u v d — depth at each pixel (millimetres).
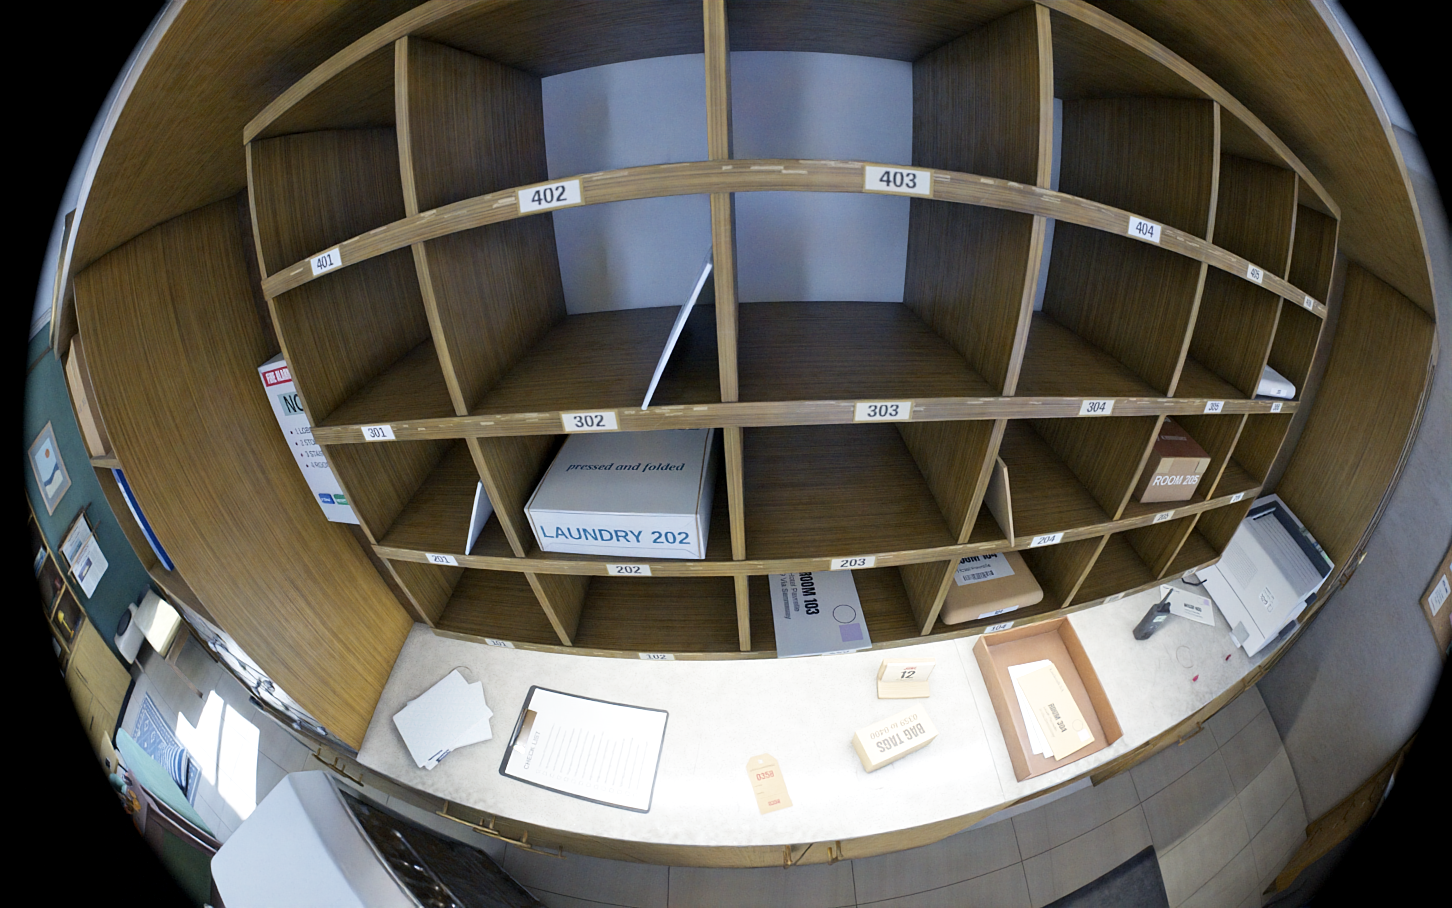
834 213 475
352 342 365
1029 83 204
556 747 702
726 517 451
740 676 870
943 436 437
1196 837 626
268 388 470
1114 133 311
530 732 722
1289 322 325
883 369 359
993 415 326
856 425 594
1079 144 375
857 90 396
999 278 304
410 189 219
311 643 552
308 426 515
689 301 270
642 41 312
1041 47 178
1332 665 551
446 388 362
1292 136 152
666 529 384
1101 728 632
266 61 107
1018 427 580
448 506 461
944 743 700
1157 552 499
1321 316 247
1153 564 505
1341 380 488
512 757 667
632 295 521
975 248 335
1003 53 217
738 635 506
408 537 413
